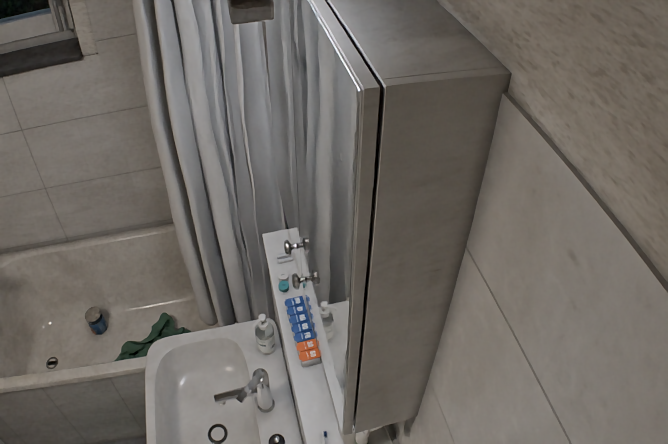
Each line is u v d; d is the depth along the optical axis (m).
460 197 0.532
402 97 0.431
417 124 0.454
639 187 0.307
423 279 0.608
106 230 2.274
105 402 1.892
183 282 2.481
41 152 1.926
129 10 1.687
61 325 2.372
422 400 0.835
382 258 0.561
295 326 1.243
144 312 2.460
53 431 1.952
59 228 2.189
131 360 1.806
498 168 0.487
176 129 1.309
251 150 1.474
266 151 1.558
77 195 2.108
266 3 0.409
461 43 0.486
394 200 0.508
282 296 1.342
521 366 0.488
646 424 0.308
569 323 0.398
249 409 1.516
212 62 1.266
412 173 0.491
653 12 0.268
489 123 0.476
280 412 1.395
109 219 2.239
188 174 1.407
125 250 2.304
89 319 2.284
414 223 0.538
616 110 0.318
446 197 0.526
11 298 2.171
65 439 2.015
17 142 1.864
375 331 0.653
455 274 0.620
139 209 2.252
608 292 0.344
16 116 1.795
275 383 1.463
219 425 1.484
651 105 0.285
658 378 0.296
